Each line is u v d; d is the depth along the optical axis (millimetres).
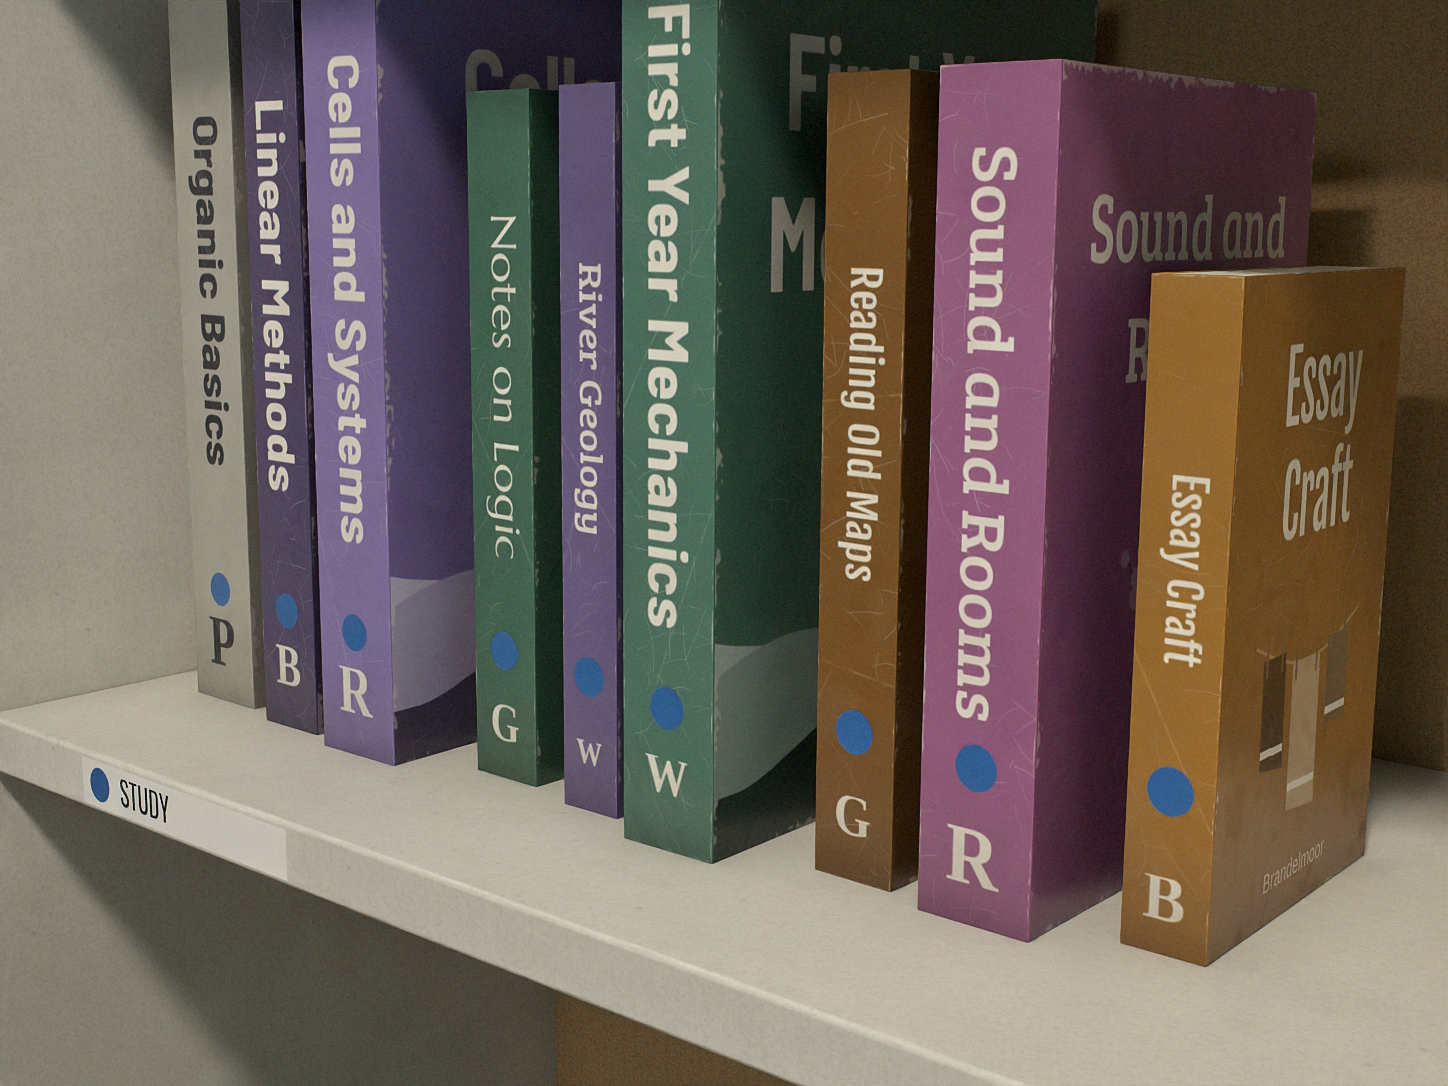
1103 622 502
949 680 496
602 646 581
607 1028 946
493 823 583
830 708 532
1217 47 666
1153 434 466
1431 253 626
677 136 520
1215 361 452
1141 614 474
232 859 605
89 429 723
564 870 542
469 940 531
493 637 623
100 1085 762
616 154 551
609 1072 950
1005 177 465
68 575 723
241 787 617
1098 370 483
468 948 531
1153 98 488
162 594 757
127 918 763
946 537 491
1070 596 486
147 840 766
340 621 649
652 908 513
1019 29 626
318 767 639
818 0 539
